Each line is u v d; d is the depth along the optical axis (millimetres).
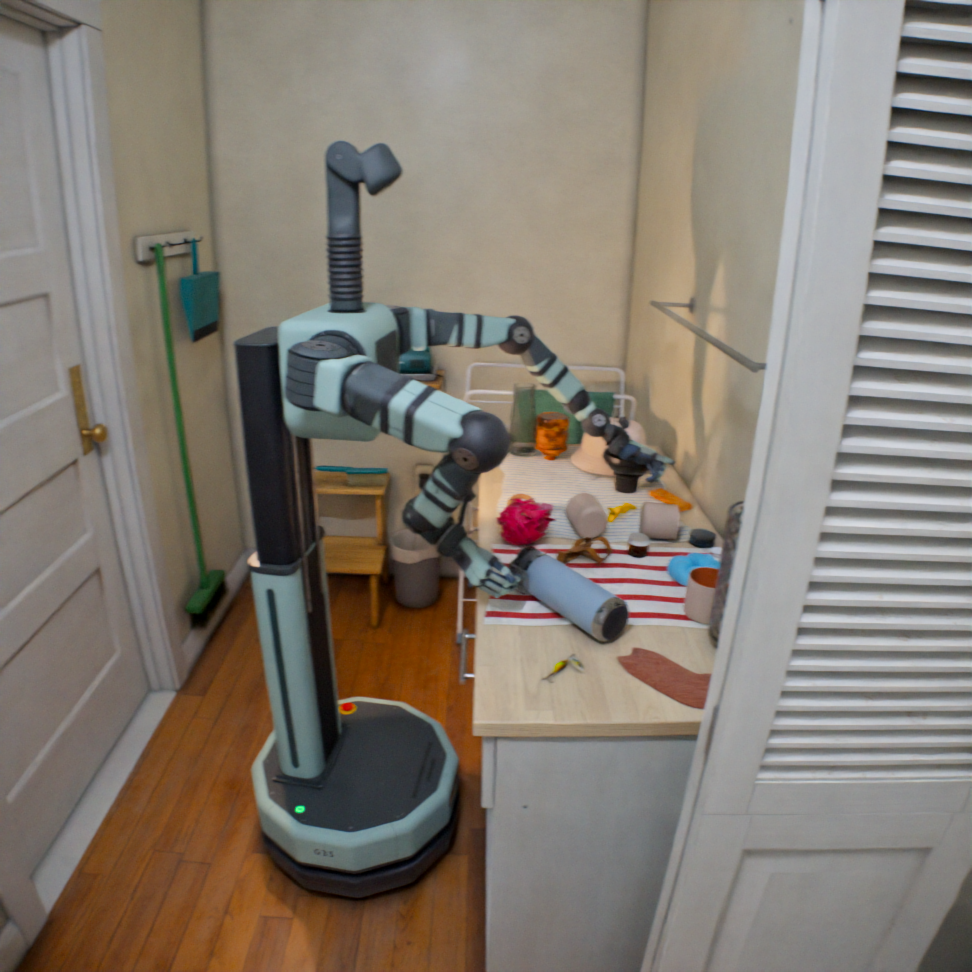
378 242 2555
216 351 2635
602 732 1005
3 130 1422
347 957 1433
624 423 1599
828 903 802
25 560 1599
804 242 536
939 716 691
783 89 1197
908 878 787
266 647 1477
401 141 2419
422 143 2423
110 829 1711
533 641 1187
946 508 596
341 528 2996
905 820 739
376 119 2389
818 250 522
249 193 2478
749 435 1420
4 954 1300
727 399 1555
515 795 1061
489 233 2547
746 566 667
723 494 1577
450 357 2723
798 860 779
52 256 1644
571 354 2720
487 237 2552
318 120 2385
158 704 2193
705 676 1092
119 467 1960
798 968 857
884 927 826
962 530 603
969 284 538
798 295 551
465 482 1061
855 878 782
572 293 2631
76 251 1716
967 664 658
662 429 2148
